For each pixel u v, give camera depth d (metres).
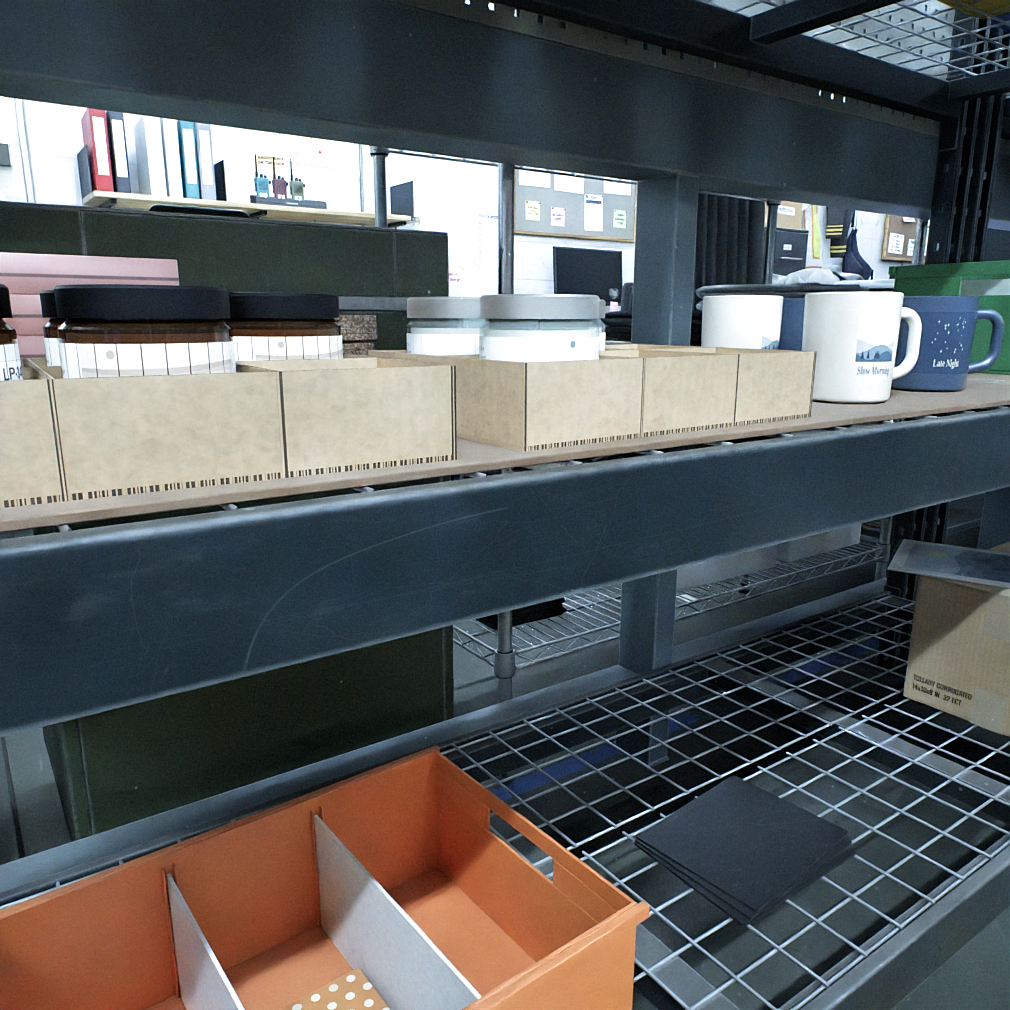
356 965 0.757
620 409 0.495
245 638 0.338
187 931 0.670
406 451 0.412
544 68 1.065
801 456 0.540
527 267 4.553
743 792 1.043
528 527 0.415
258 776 1.179
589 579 0.448
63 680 0.300
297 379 0.374
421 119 0.980
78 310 0.343
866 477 0.591
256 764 1.174
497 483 0.399
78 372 0.350
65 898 0.658
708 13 1.165
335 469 0.393
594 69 1.110
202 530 0.319
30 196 3.207
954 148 1.599
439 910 0.842
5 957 0.638
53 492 0.328
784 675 1.864
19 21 0.737
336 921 0.783
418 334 0.553
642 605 1.438
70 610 0.297
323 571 0.353
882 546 2.026
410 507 0.372
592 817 1.334
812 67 1.314
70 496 0.332
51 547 0.290
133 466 0.342
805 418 0.609
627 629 1.480
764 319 0.812
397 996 0.692
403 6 0.940
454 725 1.291
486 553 0.403
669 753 1.530
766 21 1.195
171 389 0.345
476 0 0.992
